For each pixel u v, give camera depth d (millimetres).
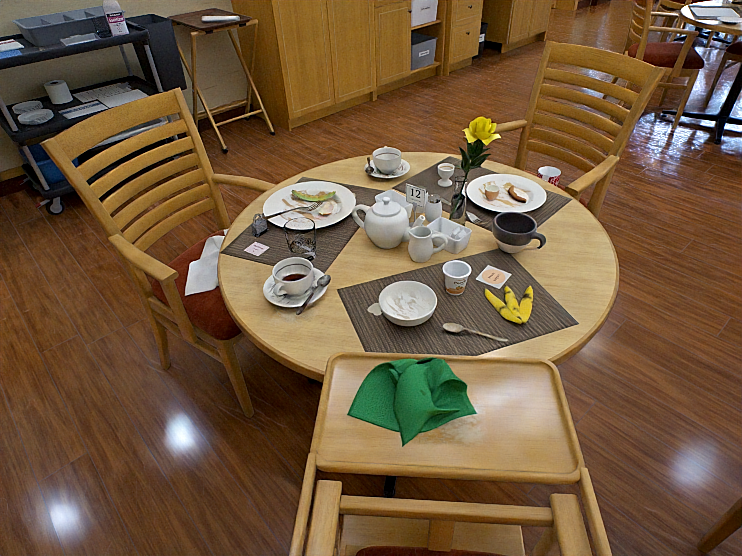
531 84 4285
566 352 945
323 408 819
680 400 1686
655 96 3950
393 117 3803
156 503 1469
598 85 1756
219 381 1825
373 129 3633
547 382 855
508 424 792
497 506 724
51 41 2546
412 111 3887
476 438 774
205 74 3547
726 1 3271
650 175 2934
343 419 811
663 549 1319
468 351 953
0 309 2191
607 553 626
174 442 1630
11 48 2494
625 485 1460
